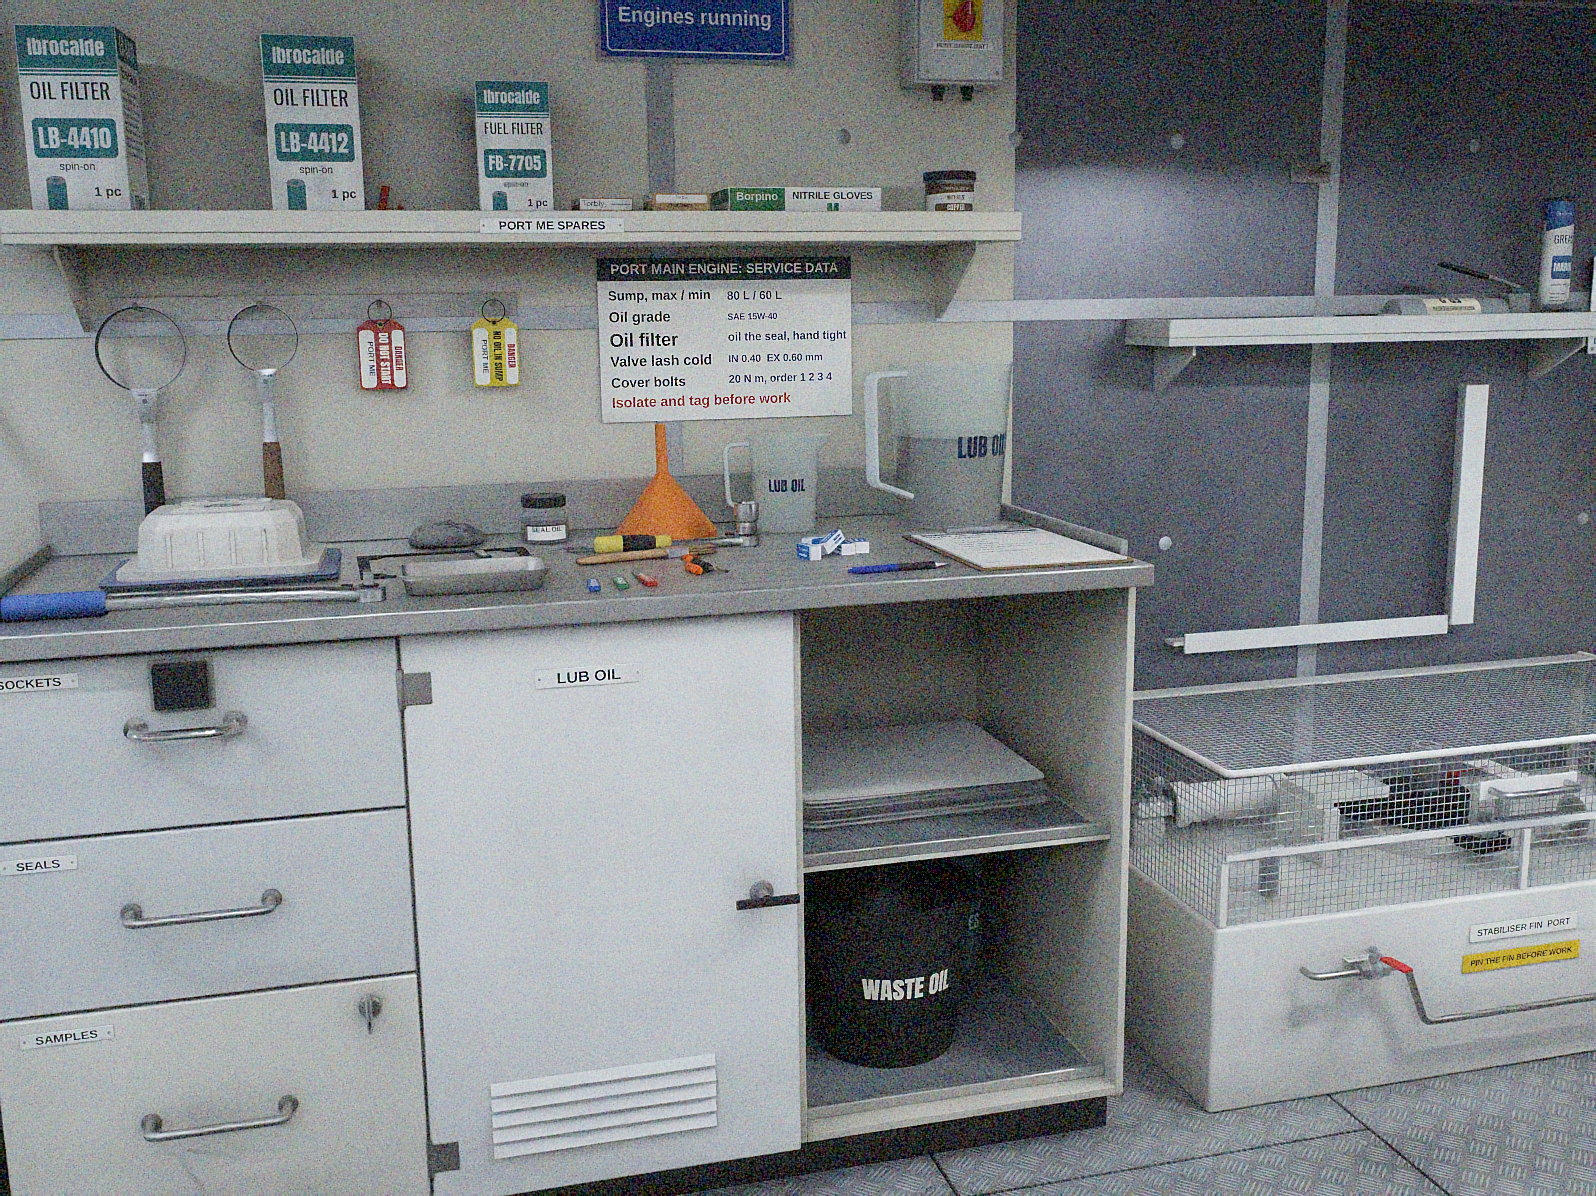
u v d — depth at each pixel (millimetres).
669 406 2512
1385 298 2820
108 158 2078
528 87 2224
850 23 2485
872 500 2620
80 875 1831
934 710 2719
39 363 2264
